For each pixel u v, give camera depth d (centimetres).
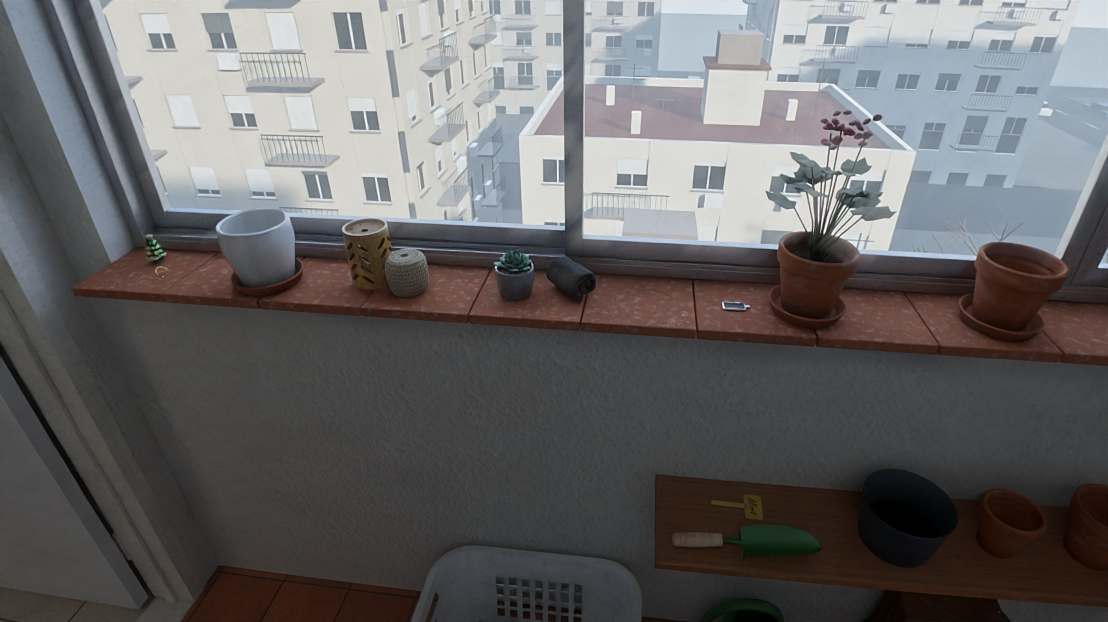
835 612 152.5
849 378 114.9
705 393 120.8
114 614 161.1
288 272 111.9
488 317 104.6
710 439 126.9
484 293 111.0
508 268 106.5
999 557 114.4
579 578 150.3
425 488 145.7
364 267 117.0
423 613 137.3
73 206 115.5
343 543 161.6
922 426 118.8
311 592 168.1
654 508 139.9
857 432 121.5
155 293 110.9
